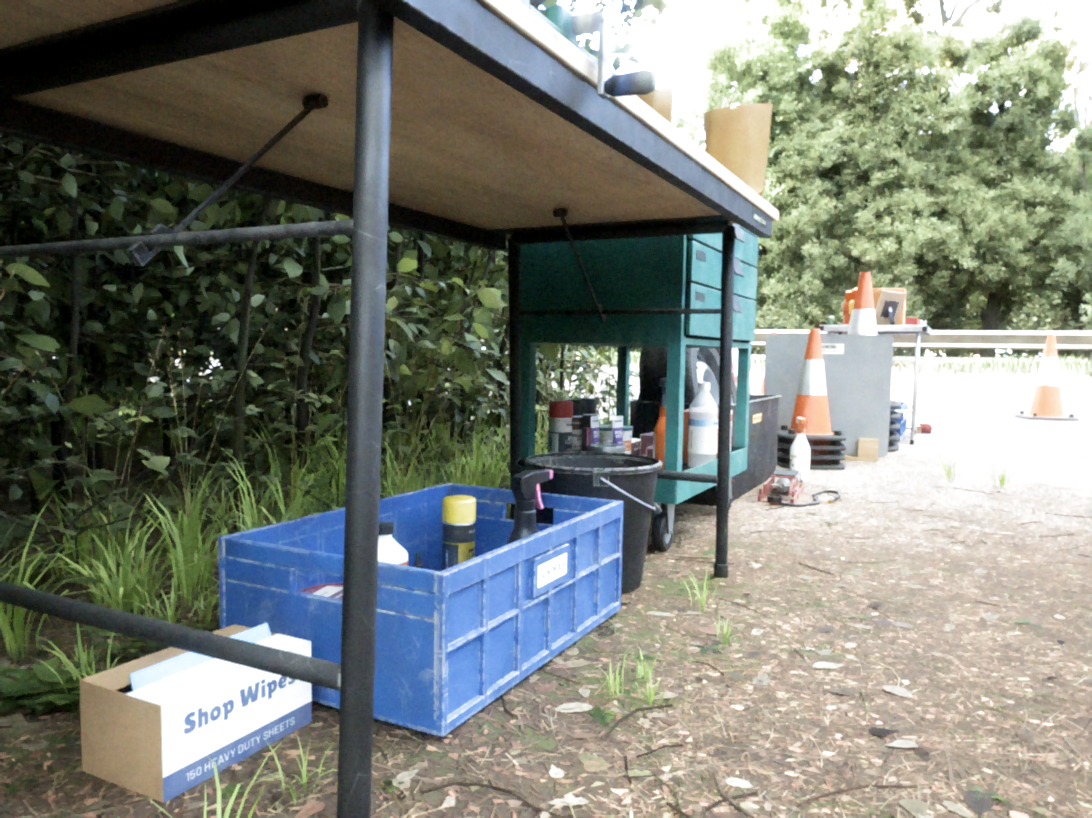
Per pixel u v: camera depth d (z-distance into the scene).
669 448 1.975
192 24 0.727
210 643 0.736
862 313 4.511
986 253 27.924
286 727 1.044
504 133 1.113
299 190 1.421
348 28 0.760
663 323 1.961
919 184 28.522
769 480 2.898
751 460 2.999
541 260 2.100
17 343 2.053
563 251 2.070
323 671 0.676
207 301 2.190
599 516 1.440
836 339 4.014
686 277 1.973
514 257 1.979
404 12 0.627
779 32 29.116
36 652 1.293
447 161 1.282
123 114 1.053
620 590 1.551
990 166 29.559
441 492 1.681
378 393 0.653
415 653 1.037
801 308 28.917
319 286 2.094
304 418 2.258
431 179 1.417
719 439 1.794
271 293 2.166
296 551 1.121
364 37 0.636
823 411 3.696
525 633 1.229
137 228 2.406
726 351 1.764
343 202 1.522
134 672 0.919
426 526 1.640
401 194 1.556
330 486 2.180
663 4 5.258
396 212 1.663
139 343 2.724
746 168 1.707
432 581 1.018
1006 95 27.900
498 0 0.715
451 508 1.551
